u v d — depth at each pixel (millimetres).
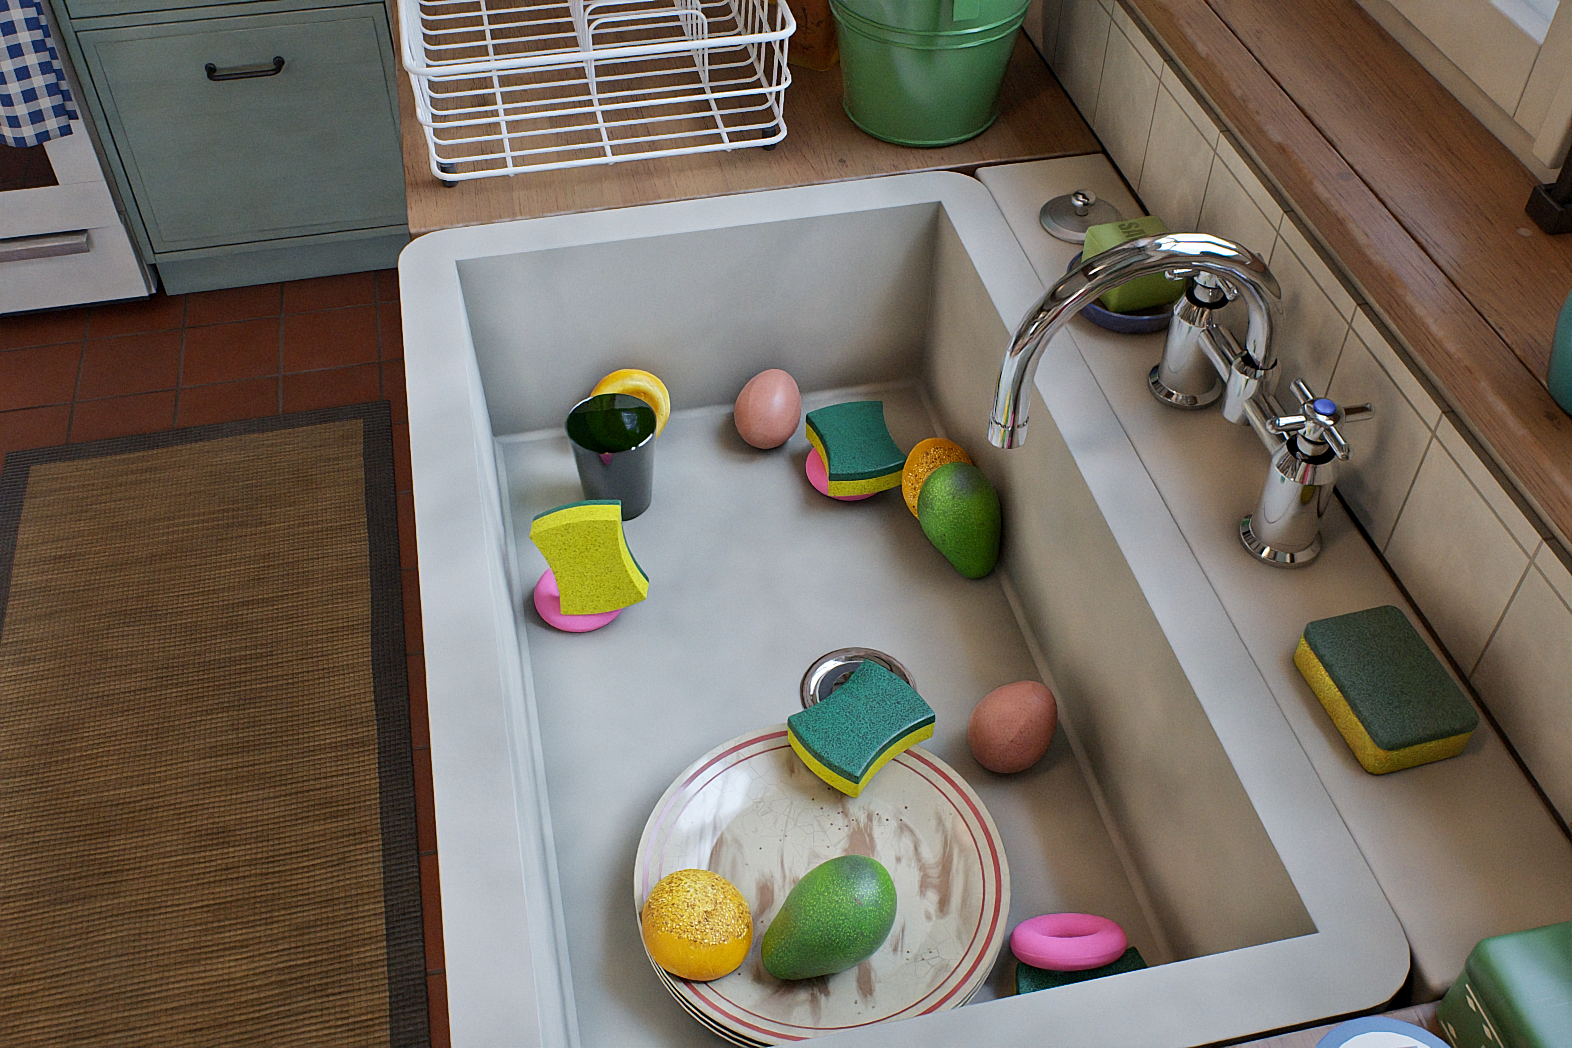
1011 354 933
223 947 1782
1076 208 1249
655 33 1480
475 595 963
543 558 1253
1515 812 851
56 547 2237
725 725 1133
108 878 1846
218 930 1798
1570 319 772
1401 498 958
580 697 1151
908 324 1365
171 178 2468
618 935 1011
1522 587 851
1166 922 1003
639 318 1296
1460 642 918
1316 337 1030
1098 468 1047
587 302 1273
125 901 1824
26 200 2411
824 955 922
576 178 1300
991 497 1198
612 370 1328
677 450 1345
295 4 2312
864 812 1049
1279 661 927
